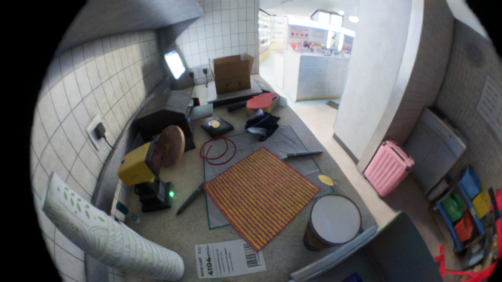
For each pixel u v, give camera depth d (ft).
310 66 7.245
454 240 2.541
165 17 1.199
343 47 8.323
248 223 1.140
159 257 0.608
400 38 2.150
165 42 2.150
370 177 4.678
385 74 3.175
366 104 4.289
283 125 2.062
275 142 1.808
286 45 7.576
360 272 0.828
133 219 0.934
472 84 1.550
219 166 1.540
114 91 1.002
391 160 3.699
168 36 2.082
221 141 1.807
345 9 10.402
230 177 1.438
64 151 0.290
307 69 7.337
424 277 0.402
